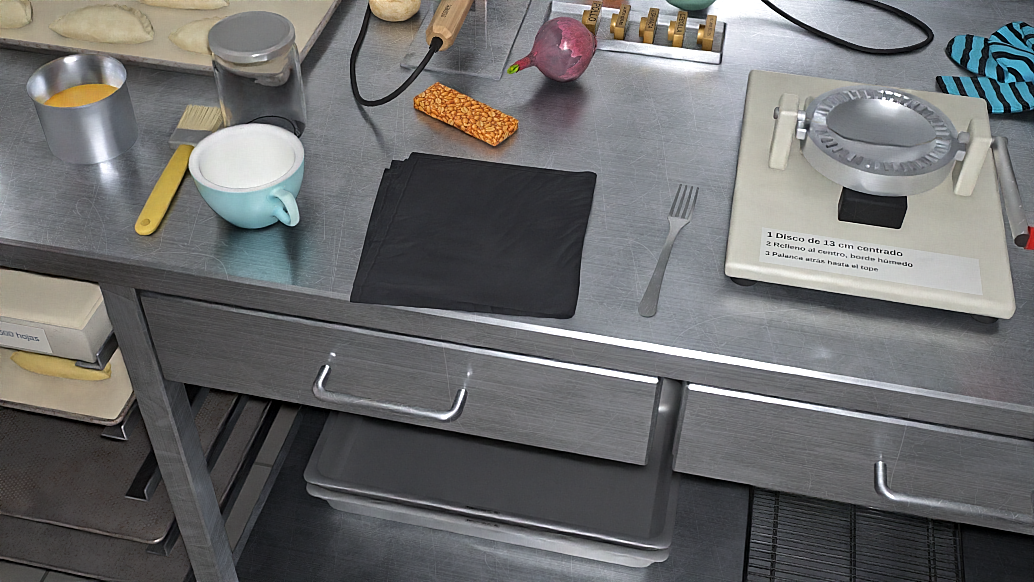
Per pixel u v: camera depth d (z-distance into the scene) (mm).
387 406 1096
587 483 1702
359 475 1707
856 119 1151
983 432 1007
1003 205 1168
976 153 1092
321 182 1179
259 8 1422
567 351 1044
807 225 1094
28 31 1376
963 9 1450
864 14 1438
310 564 1634
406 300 1051
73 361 1359
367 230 1121
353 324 1082
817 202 1120
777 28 1411
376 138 1235
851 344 1023
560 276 1073
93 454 1593
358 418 1783
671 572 1633
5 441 1758
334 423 1700
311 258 1095
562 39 1264
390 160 1208
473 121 1236
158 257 1093
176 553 1618
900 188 1072
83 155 1185
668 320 1041
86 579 1838
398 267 1081
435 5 1329
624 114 1274
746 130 1205
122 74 1200
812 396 1016
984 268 1054
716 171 1202
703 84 1319
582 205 1148
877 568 1642
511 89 1307
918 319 1047
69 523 1489
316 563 1635
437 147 1225
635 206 1158
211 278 1080
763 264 1053
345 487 1615
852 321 1044
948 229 1093
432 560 1642
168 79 1312
